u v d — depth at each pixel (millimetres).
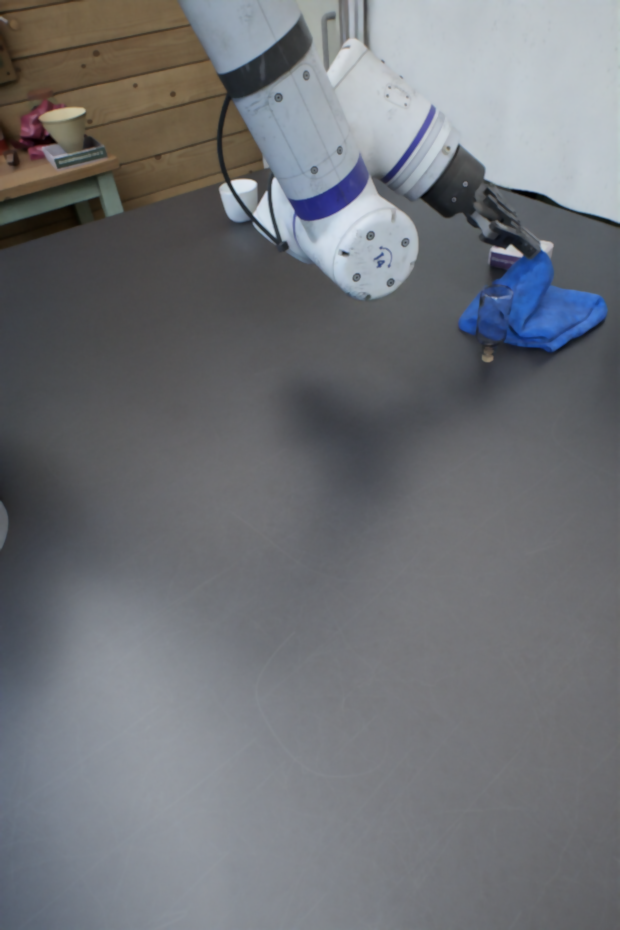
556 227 1081
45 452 742
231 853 415
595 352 800
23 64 1695
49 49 1710
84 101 1829
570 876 390
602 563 561
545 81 1079
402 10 1245
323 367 825
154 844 423
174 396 805
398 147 690
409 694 486
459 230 1105
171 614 558
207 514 645
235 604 561
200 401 792
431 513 621
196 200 1323
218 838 422
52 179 1505
